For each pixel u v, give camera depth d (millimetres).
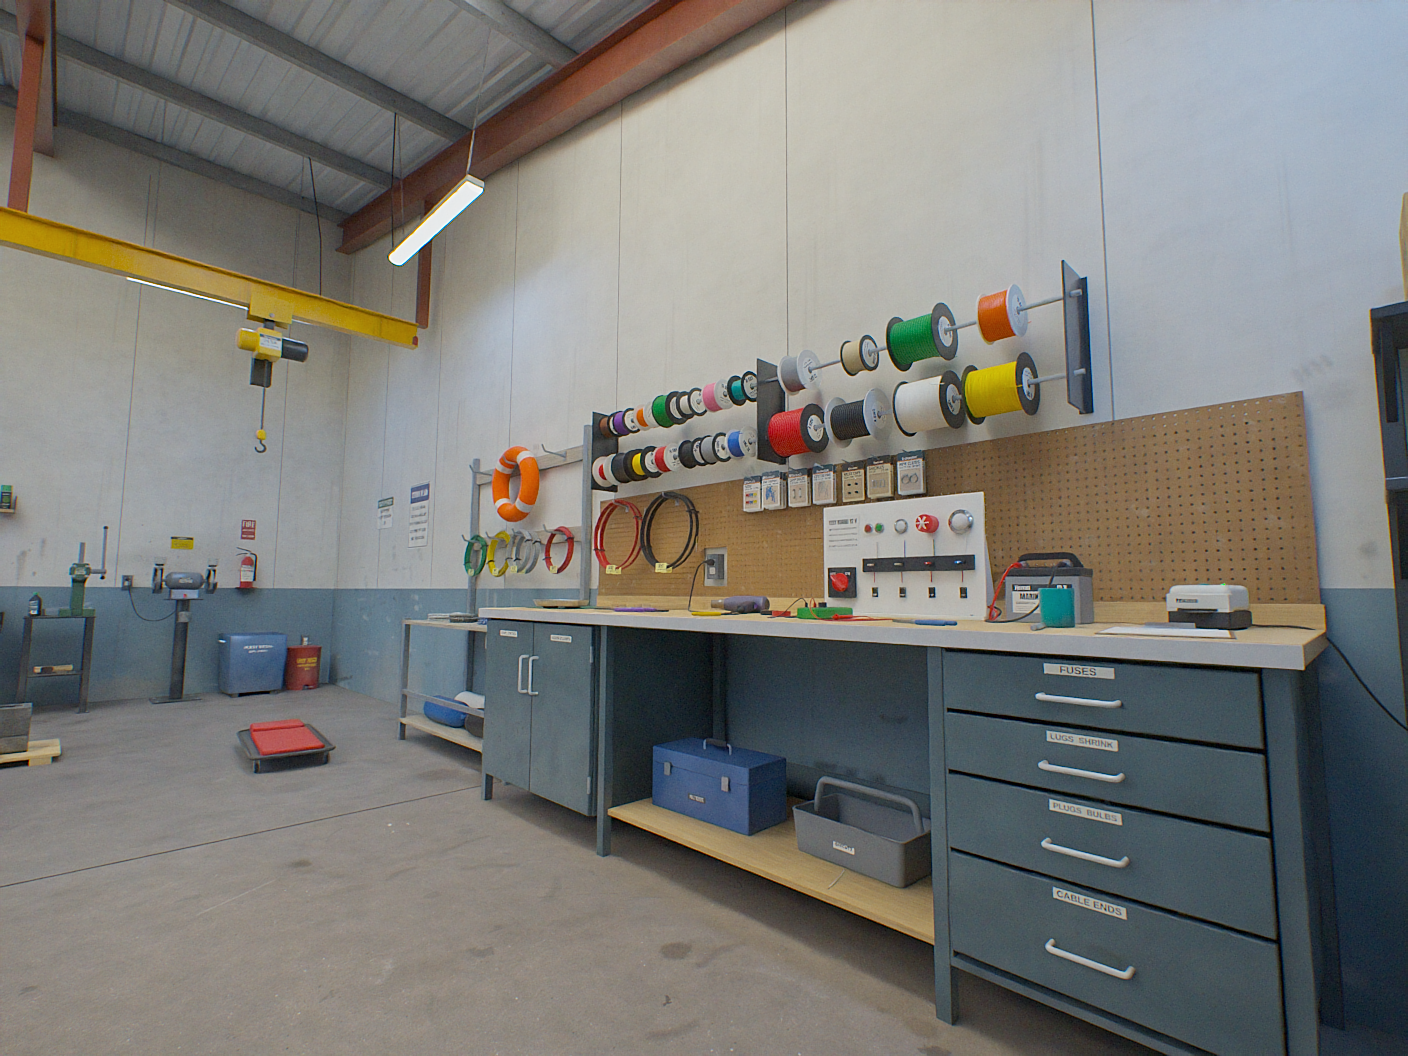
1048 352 2127
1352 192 1644
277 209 7052
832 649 2624
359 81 4687
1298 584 1649
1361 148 1638
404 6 3969
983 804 1485
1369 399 1598
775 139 3034
